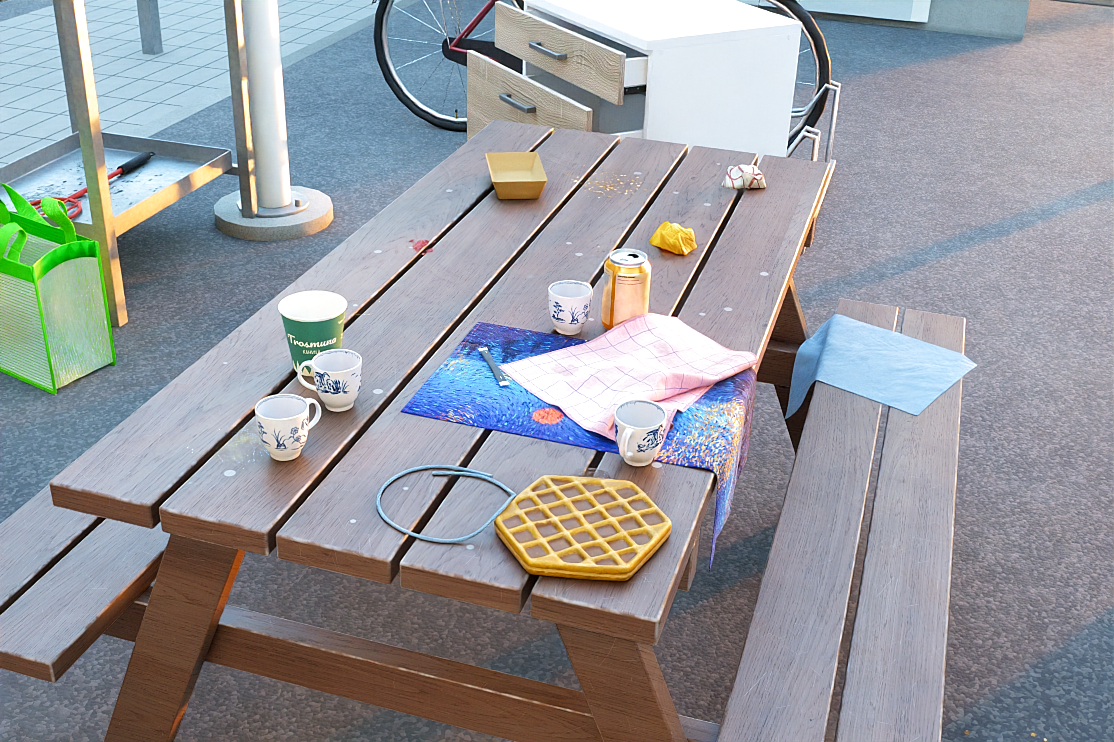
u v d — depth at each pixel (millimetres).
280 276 3662
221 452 1489
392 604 2369
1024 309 3643
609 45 3273
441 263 2002
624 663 1472
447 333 1803
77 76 3017
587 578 1294
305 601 2367
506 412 1594
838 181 4565
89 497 1412
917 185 4560
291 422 1442
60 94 5195
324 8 6737
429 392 1632
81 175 3738
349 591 2399
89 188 3159
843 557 1832
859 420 2186
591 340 1771
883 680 1602
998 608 2419
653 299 1911
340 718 2101
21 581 1715
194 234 3918
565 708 1589
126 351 3221
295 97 5259
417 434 1541
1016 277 3848
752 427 2994
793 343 2519
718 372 1677
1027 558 2566
